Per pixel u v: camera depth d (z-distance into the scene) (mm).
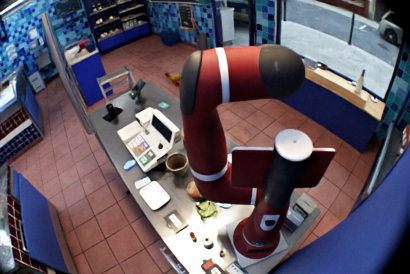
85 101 3548
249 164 478
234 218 914
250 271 723
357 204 1372
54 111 3526
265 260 746
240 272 726
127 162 1216
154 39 5405
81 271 1474
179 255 817
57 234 1539
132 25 5292
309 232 1535
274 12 2441
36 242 1095
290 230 815
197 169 535
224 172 570
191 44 4570
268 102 2853
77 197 2097
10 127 2404
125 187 2149
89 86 3218
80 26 4581
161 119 1154
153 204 1011
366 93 1905
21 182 1399
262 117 2651
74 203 2041
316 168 455
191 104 371
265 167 478
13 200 1180
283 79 322
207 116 390
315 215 841
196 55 340
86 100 3313
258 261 738
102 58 5044
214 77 334
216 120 435
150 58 4427
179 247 844
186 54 4311
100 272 1481
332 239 285
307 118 2537
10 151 2554
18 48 3670
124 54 4918
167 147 1122
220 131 463
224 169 559
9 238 863
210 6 3369
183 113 407
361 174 1802
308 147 369
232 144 1233
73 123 3116
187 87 358
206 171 529
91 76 3148
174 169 1139
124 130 1269
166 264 1536
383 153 1398
